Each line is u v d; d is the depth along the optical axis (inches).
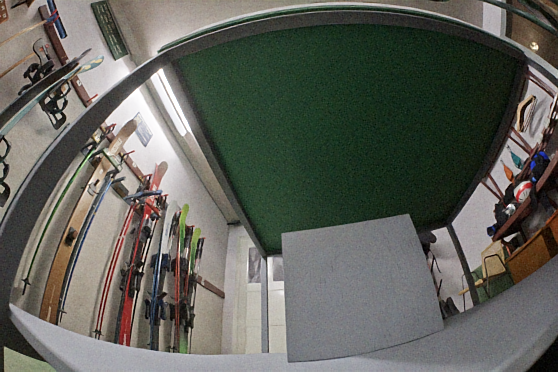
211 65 20.32
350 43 18.30
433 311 11.61
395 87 21.97
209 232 113.34
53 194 30.96
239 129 27.44
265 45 18.89
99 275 41.21
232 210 138.04
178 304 60.82
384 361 5.90
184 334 61.56
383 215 44.39
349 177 34.94
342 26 16.83
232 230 142.33
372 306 13.32
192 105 23.32
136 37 53.40
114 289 45.04
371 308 13.25
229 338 98.55
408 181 35.73
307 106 24.95
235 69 20.96
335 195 38.58
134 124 57.46
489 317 5.44
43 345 2.15
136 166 61.42
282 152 30.73
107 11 37.68
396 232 16.39
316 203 40.30
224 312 108.44
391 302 13.10
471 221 87.26
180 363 7.92
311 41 18.48
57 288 23.70
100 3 33.02
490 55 14.24
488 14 30.21
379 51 18.59
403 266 14.49
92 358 3.28
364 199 39.70
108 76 47.31
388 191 37.94
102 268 42.82
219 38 16.88
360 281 14.72
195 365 8.10
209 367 8.03
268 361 13.96
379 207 41.95
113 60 48.15
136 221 57.49
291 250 17.60
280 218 43.90
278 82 22.43
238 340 96.02
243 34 16.76
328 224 46.29
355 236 17.11
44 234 24.80
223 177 32.37
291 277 16.14
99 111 9.68
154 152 73.62
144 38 54.58
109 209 49.18
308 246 17.51
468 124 24.48
